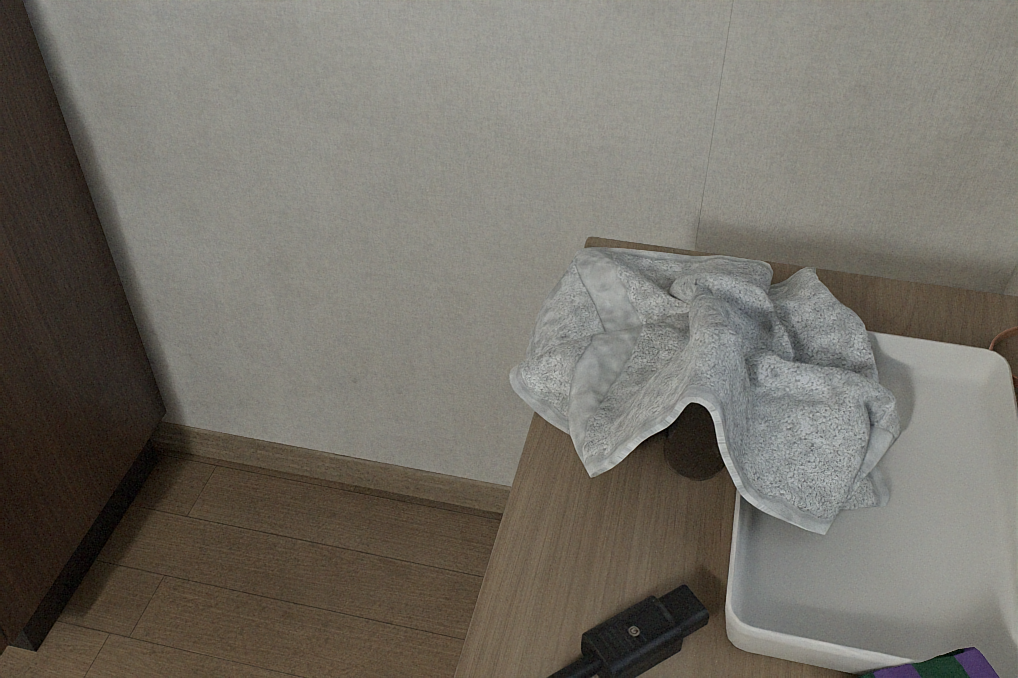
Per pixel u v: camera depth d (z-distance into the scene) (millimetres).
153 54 1099
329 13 1015
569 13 955
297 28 1035
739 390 553
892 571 555
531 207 1118
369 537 1473
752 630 500
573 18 957
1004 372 635
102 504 1385
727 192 1046
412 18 997
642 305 696
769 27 918
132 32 1086
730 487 602
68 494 1302
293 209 1203
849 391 572
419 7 987
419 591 1406
